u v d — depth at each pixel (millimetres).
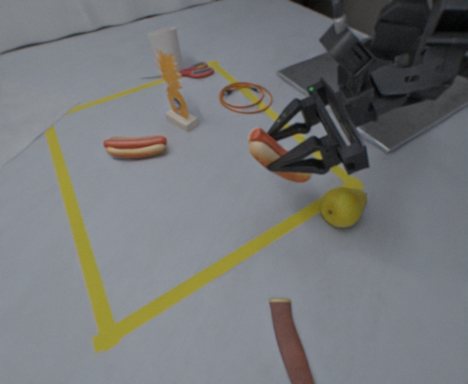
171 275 389
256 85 685
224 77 730
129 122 616
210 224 441
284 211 453
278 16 993
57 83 732
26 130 605
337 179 495
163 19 1001
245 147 555
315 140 294
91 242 425
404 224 432
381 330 337
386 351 323
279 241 419
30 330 348
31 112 648
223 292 372
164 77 532
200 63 765
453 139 554
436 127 579
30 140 582
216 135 581
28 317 358
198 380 310
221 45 854
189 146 561
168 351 329
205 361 322
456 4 254
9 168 533
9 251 419
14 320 356
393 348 325
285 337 328
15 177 517
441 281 374
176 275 389
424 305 355
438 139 555
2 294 378
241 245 416
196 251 411
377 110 301
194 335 339
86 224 447
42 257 411
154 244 421
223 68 762
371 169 508
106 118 628
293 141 563
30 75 762
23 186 502
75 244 424
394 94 286
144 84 717
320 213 449
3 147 569
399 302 358
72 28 928
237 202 467
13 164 540
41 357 328
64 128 608
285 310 346
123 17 969
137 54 828
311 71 715
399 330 337
